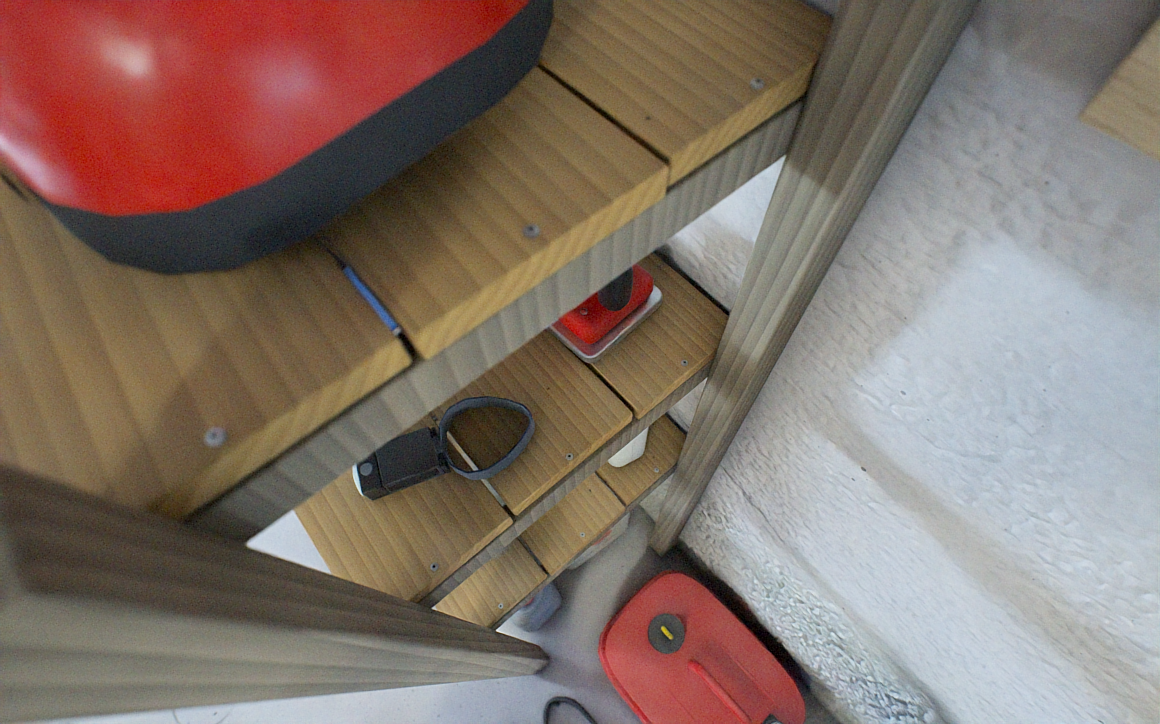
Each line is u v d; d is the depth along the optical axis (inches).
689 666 45.06
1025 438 15.49
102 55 6.90
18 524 5.35
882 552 25.45
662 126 10.93
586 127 10.98
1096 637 17.95
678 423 35.23
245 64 7.29
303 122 7.99
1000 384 15.11
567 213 9.97
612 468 33.84
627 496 33.04
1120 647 17.42
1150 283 11.05
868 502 23.66
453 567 18.84
